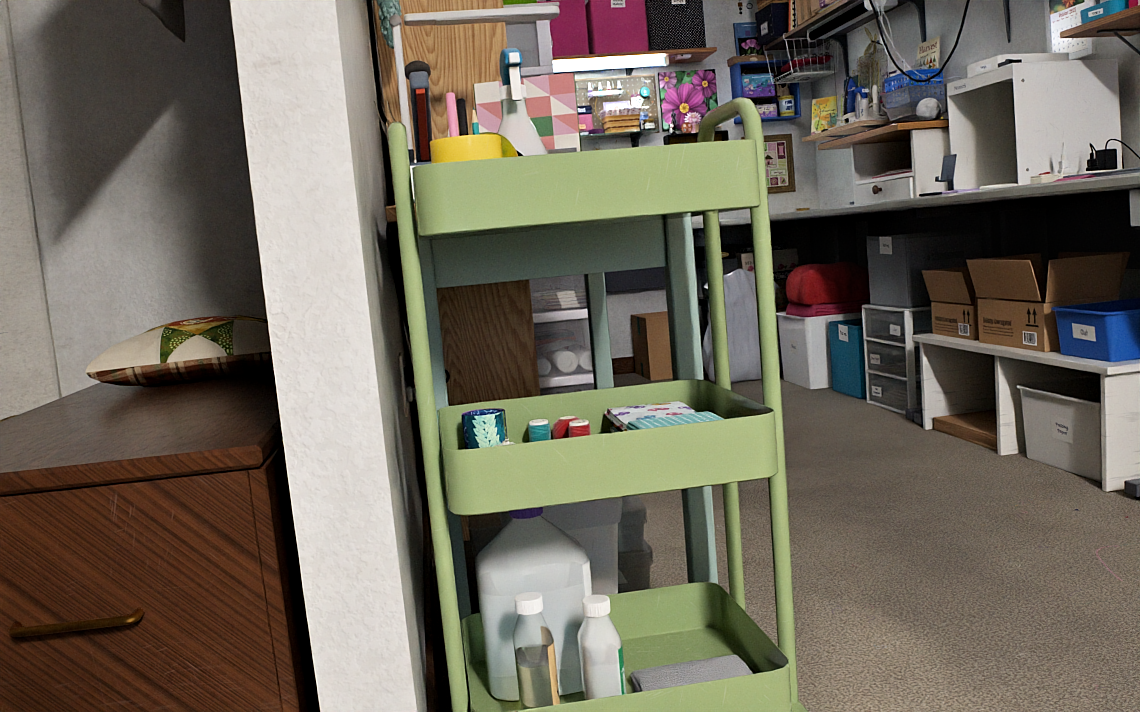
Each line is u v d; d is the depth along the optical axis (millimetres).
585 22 4545
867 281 4051
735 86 4891
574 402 1423
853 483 2554
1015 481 2420
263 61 955
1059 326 2419
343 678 1034
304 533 1011
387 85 2224
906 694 1395
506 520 1582
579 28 4542
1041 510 2169
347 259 987
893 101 3855
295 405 996
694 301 1505
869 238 3514
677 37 4606
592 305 2249
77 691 1055
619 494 1106
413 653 1125
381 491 1018
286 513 1169
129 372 1645
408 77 1579
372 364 1002
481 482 1082
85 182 2062
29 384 2064
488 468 1082
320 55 962
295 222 976
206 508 1054
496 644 1286
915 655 1517
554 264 1479
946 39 3706
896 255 3344
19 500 1025
